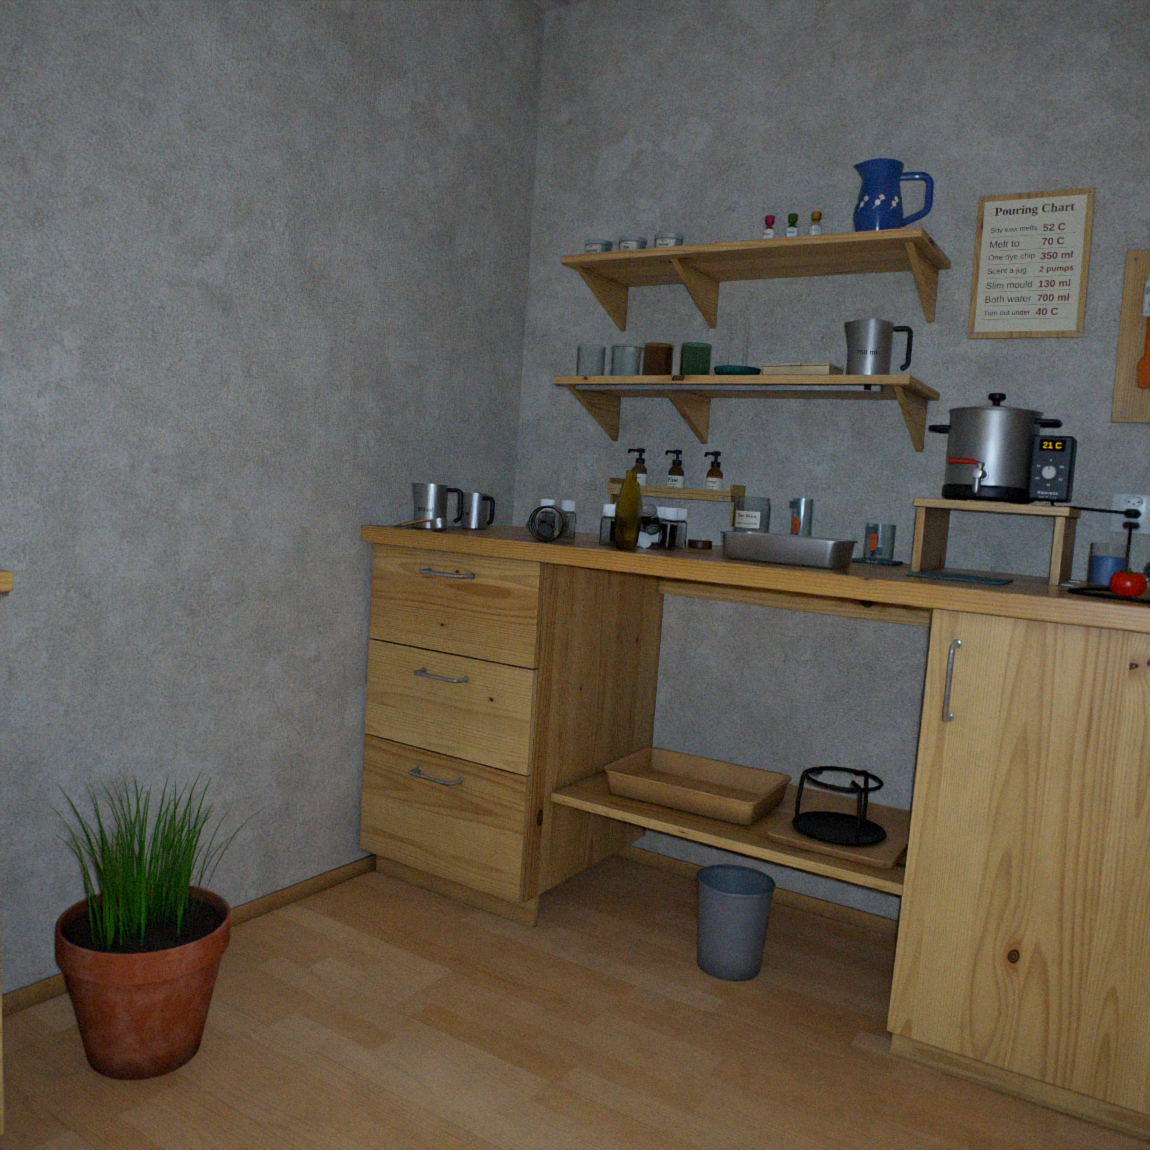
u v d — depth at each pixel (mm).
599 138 2665
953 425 1967
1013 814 1592
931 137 2189
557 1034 1789
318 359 2179
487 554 2120
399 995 1888
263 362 2051
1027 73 2072
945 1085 1692
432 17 2363
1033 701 1570
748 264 2279
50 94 1606
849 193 2298
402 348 2404
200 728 2011
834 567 1836
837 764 2365
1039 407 2090
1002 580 1790
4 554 1631
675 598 2590
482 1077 1639
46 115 1605
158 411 1853
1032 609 1531
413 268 2406
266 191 2008
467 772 2224
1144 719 1483
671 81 2540
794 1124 1561
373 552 2359
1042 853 1569
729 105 2454
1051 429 2079
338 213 2181
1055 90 2044
